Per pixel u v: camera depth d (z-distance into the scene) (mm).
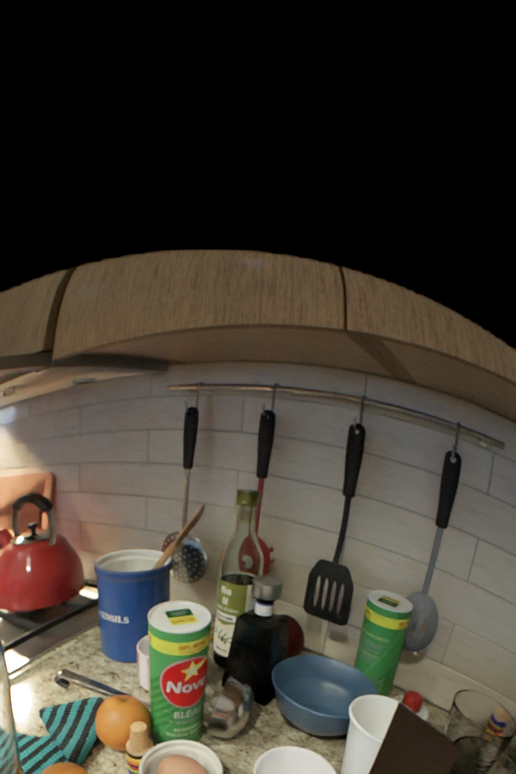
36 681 664
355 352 300
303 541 658
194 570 815
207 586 822
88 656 722
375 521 566
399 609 531
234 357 454
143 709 531
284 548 685
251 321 234
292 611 753
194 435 569
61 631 779
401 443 457
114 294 237
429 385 347
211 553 771
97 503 834
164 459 686
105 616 662
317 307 189
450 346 155
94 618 821
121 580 604
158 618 448
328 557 651
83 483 816
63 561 745
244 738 590
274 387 459
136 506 789
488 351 128
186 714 518
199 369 520
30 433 786
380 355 280
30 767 522
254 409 538
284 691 627
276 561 709
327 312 191
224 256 137
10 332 318
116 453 725
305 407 494
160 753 506
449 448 417
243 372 493
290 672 630
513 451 351
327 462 544
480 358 145
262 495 589
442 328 138
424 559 558
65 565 749
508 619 524
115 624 662
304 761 503
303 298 184
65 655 723
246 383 507
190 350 413
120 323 280
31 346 338
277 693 567
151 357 461
